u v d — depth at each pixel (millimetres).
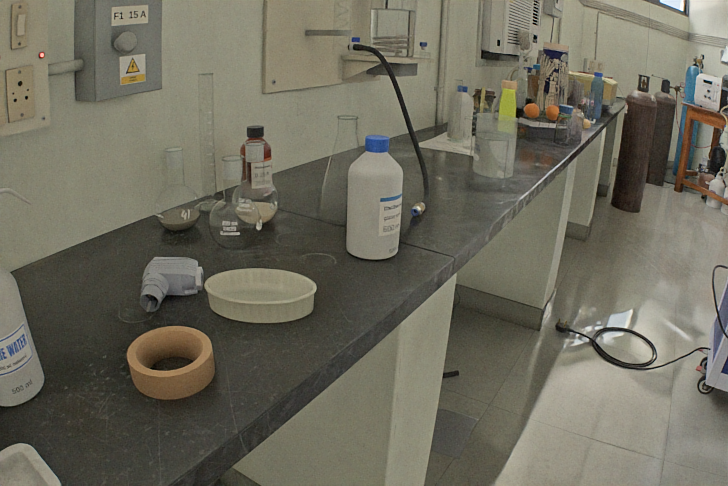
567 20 3634
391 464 887
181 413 437
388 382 801
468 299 2184
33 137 652
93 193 783
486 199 1061
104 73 658
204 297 638
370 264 749
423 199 996
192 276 624
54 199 716
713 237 3225
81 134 730
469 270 2149
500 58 2115
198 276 630
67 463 354
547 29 3093
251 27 991
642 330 2042
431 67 1743
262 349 542
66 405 421
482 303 2152
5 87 535
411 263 758
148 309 577
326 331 582
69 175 731
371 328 596
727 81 3682
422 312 811
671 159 5330
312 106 1243
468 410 1594
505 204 1038
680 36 4682
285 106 1158
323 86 1258
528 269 1997
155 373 444
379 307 637
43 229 709
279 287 654
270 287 655
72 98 695
